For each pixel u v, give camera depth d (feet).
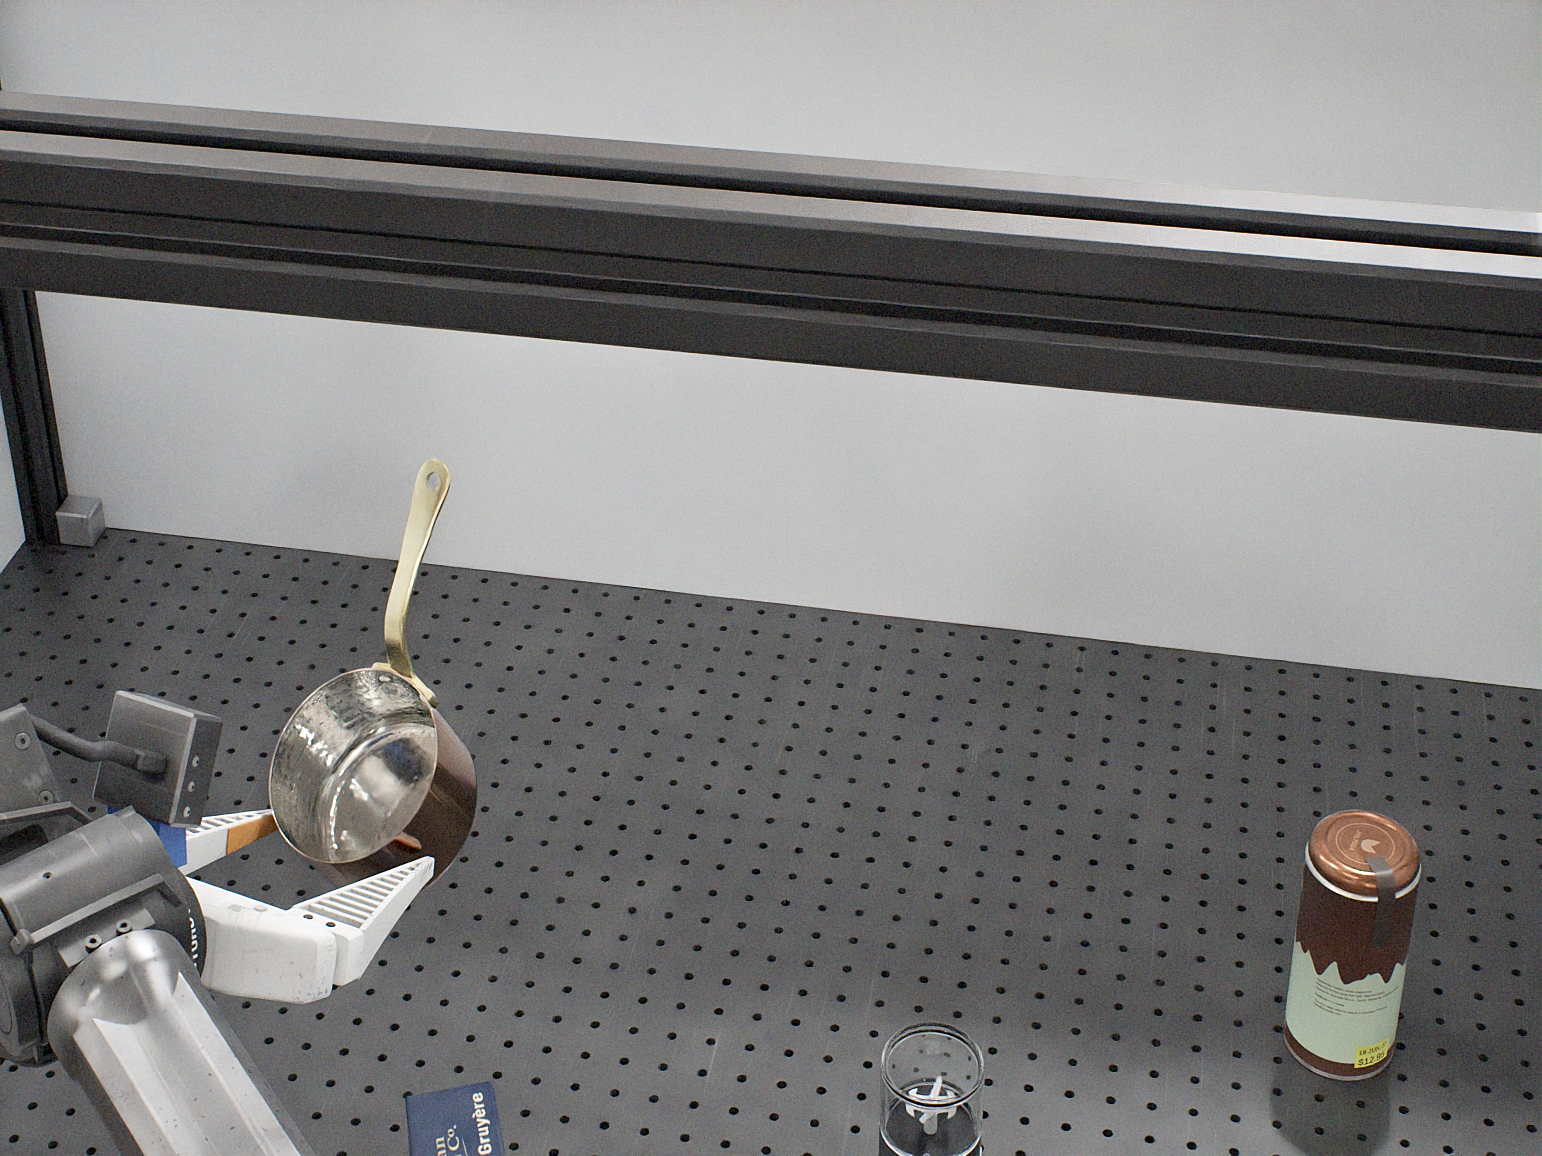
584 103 5.676
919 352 1.638
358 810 3.981
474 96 5.725
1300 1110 4.812
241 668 6.034
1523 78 5.200
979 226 1.599
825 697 5.906
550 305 1.680
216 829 3.720
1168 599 5.982
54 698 5.947
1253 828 5.495
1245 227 1.615
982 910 5.290
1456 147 5.301
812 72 5.524
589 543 6.254
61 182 1.714
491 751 5.757
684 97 5.617
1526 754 5.692
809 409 5.937
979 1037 4.984
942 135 5.531
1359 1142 4.743
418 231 1.673
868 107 5.536
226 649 6.099
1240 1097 4.842
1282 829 5.491
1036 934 5.227
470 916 5.298
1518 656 5.858
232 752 5.787
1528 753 5.695
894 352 1.642
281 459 6.327
